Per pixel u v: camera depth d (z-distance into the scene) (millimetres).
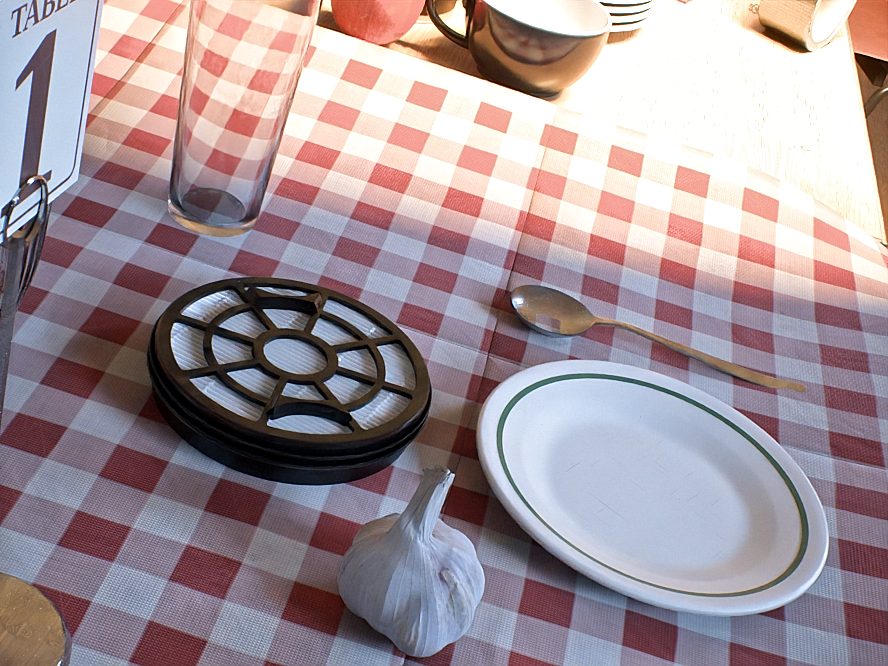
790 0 1266
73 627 555
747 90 1192
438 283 823
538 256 876
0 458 619
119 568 585
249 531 622
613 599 646
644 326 844
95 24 436
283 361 689
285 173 879
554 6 1112
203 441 650
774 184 1017
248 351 687
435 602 563
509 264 860
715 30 1291
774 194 1007
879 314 910
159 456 646
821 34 1320
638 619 639
